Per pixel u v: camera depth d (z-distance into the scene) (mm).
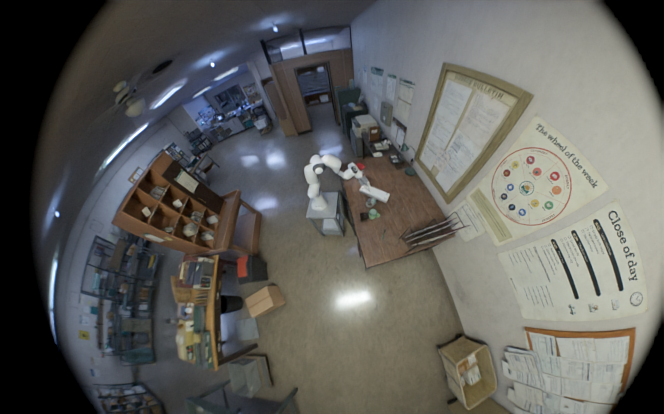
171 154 3587
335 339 1408
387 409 814
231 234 1606
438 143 1208
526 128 406
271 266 1976
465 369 764
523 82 298
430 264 1839
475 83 575
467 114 762
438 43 634
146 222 571
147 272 1446
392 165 1889
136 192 477
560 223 324
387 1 684
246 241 2040
